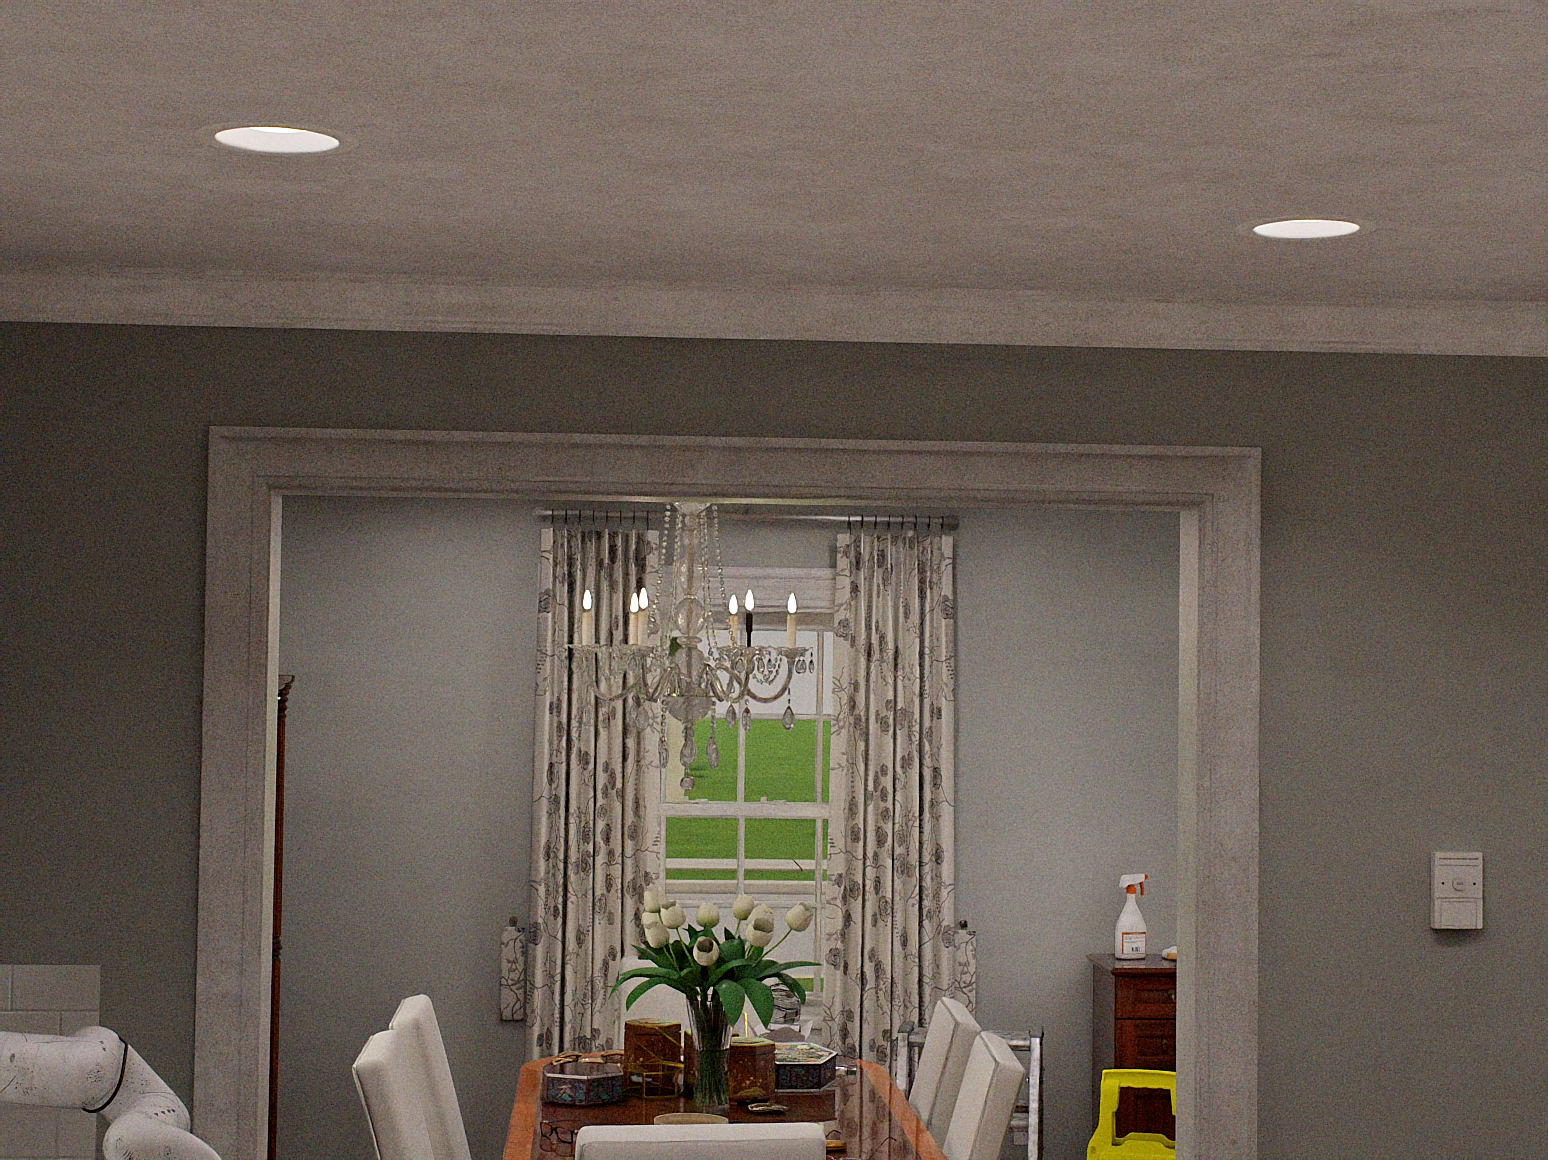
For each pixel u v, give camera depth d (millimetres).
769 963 6134
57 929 3949
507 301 3999
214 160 3070
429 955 8050
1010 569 8222
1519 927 4109
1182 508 4147
